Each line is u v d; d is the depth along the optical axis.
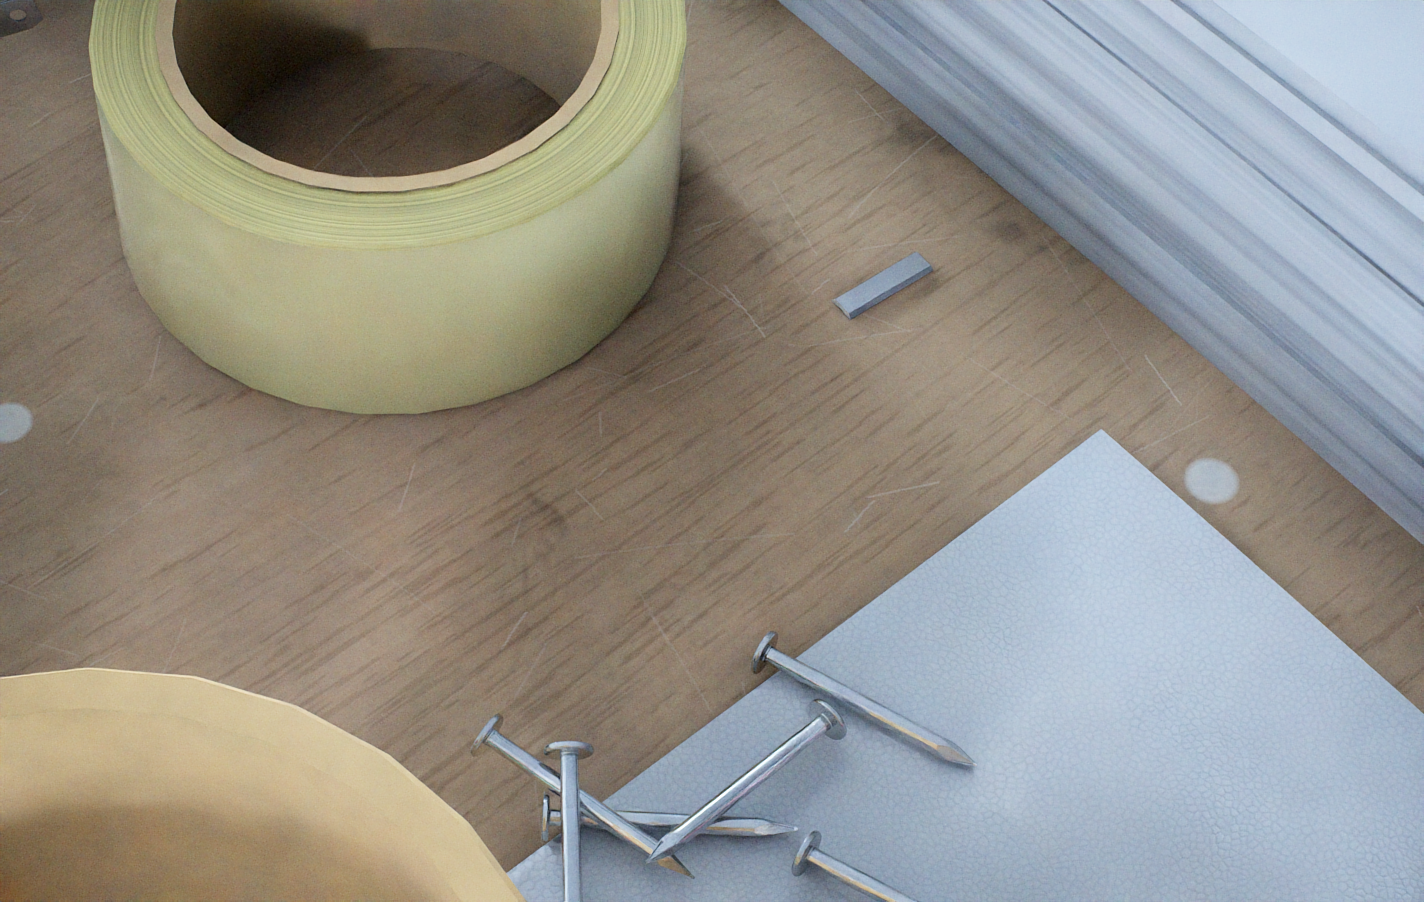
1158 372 0.532
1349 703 0.488
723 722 0.481
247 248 0.485
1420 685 0.495
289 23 0.554
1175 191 0.516
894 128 0.563
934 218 0.550
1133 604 0.498
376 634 0.492
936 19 0.545
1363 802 0.477
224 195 0.484
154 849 0.273
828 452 0.518
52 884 0.276
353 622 0.493
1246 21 0.474
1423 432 0.497
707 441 0.518
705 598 0.499
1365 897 0.467
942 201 0.553
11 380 0.519
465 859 0.245
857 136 0.562
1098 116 0.518
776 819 0.471
